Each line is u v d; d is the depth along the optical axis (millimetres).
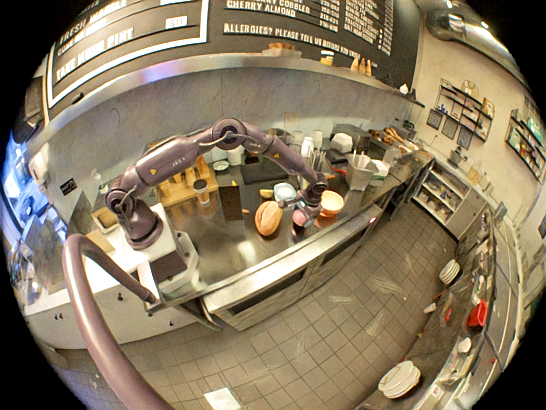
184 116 759
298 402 662
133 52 366
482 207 1190
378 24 794
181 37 460
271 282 572
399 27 853
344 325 1129
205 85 710
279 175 919
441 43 840
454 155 1469
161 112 669
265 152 393
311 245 694
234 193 599
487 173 1178
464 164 1544
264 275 589
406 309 1162
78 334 331
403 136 1773
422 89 1673
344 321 1156
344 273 1489
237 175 927
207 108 804
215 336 1023
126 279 200
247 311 711
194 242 600
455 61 850
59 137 295
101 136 511
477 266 614
